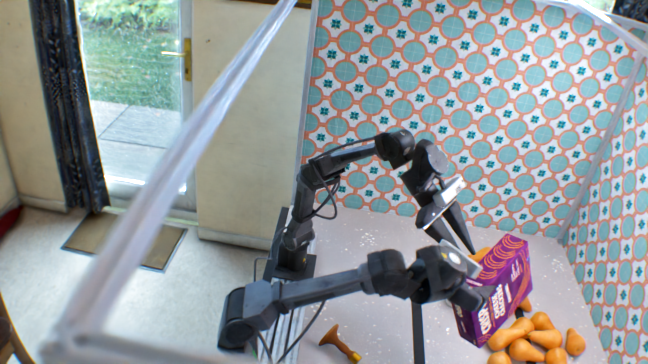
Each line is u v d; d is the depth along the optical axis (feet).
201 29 6.790
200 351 0.764
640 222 4.323
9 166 8.684
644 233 4.228
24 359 5.447
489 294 2.902
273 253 5.312
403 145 3.346
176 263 8.532
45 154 8.439
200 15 6.666
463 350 4.464
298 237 4.672
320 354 4.277
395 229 5.885
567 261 5.725
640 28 4.336
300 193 4.368
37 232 8.639
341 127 5.486
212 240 9.105
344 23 4.787
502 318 3.396
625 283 4.414
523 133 5.280
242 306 2.696
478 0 4.493
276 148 7.836
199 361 0.750
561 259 5.745
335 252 5.428
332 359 4.246
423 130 5.401
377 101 5.256
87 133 8.306
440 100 5.168
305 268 4.981
